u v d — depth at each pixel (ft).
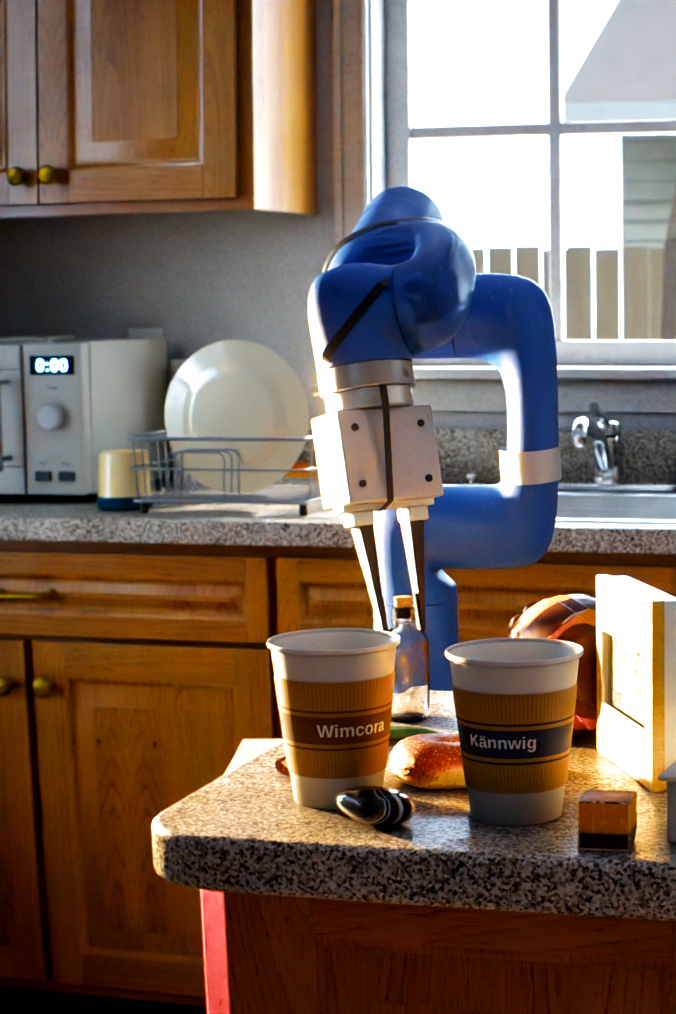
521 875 4.078
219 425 10.580
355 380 5.272
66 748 10.539
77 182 11.082
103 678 10.438
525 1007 4.533
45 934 10.775
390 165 12.051
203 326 12.175
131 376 11.480
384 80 11.975
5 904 10.779
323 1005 4.645
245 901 4.635
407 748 4.658
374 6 11.744
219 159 10.889
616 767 4.838
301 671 4.382
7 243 12.379
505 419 11.857
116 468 10.541
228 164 10.882
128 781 10.491
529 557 6.206
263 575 10.169
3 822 10.685
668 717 4.583
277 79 11.207
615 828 4.104
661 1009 4.484
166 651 10.340
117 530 10.227
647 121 11.716
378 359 5.293
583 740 5.131
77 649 10.447
